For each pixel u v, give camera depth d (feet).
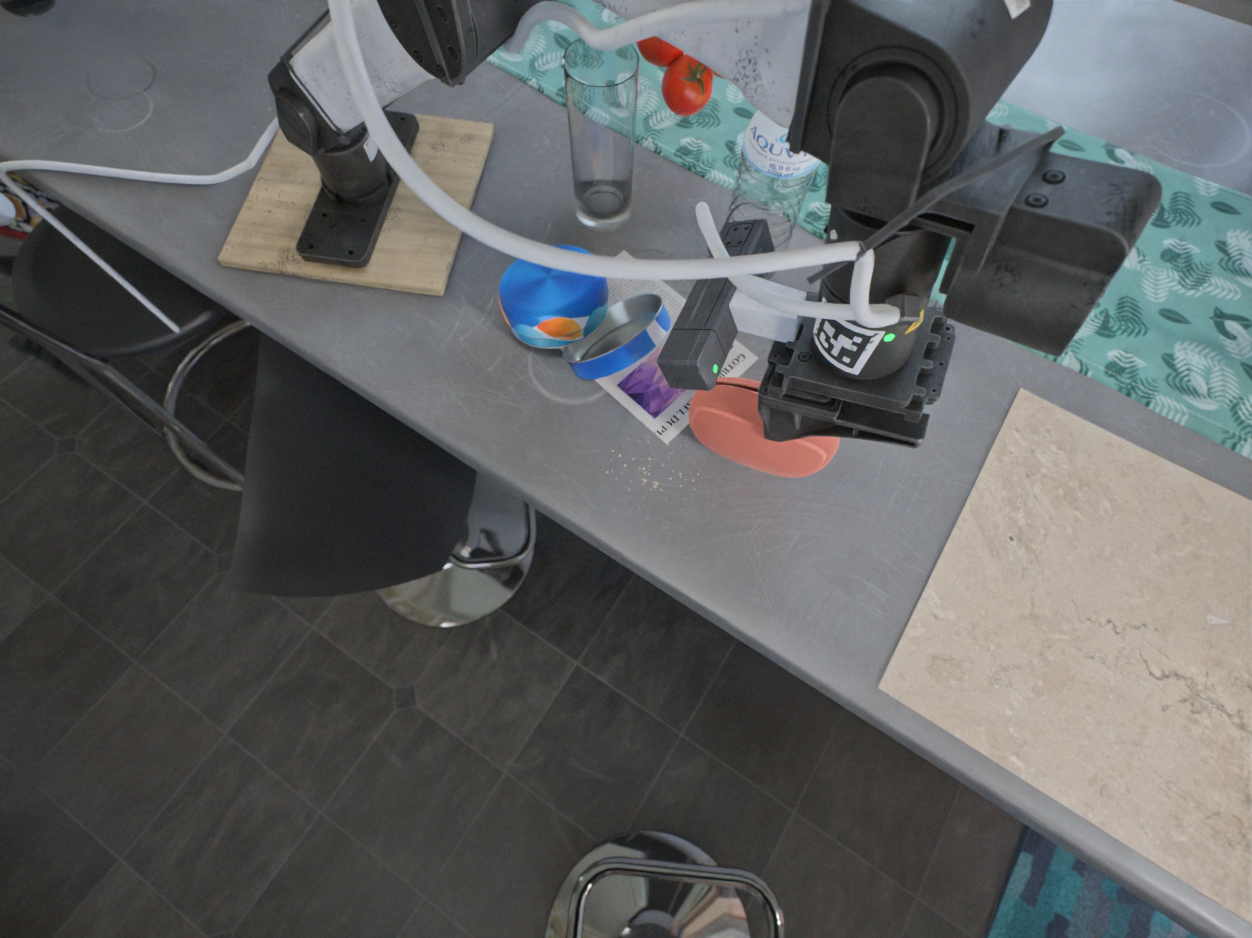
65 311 3.004
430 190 0.733
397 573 2.636
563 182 2.175
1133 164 2.230
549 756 4.255
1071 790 1.504
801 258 0.820
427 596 4.554
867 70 0.734
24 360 5.298
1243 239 2.113
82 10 2.436
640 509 1.749
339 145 1.867
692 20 0.776
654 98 2.324
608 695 4.402
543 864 4.026
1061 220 0.770
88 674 4.408
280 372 3.087
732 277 1.089
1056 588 1.678
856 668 1.603
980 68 0.684
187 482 4.928
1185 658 1.618
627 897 3.870
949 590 1.672
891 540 1.726
